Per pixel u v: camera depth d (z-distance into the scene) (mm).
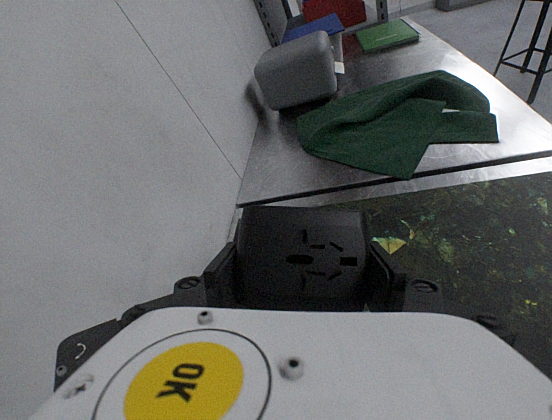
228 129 422
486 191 228
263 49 723
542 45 1510
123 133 215
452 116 301
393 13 3018
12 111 129
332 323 51
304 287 101
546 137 230
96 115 189
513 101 282
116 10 213
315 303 100
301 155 410
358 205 294
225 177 389
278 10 1133
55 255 147
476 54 1795
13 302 120
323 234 103
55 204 152
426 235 233
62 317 144
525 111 264
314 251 102
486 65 1652
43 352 129
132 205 216
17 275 124
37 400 119
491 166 244
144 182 233
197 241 300
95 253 176
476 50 1831
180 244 270
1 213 121
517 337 54
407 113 345
